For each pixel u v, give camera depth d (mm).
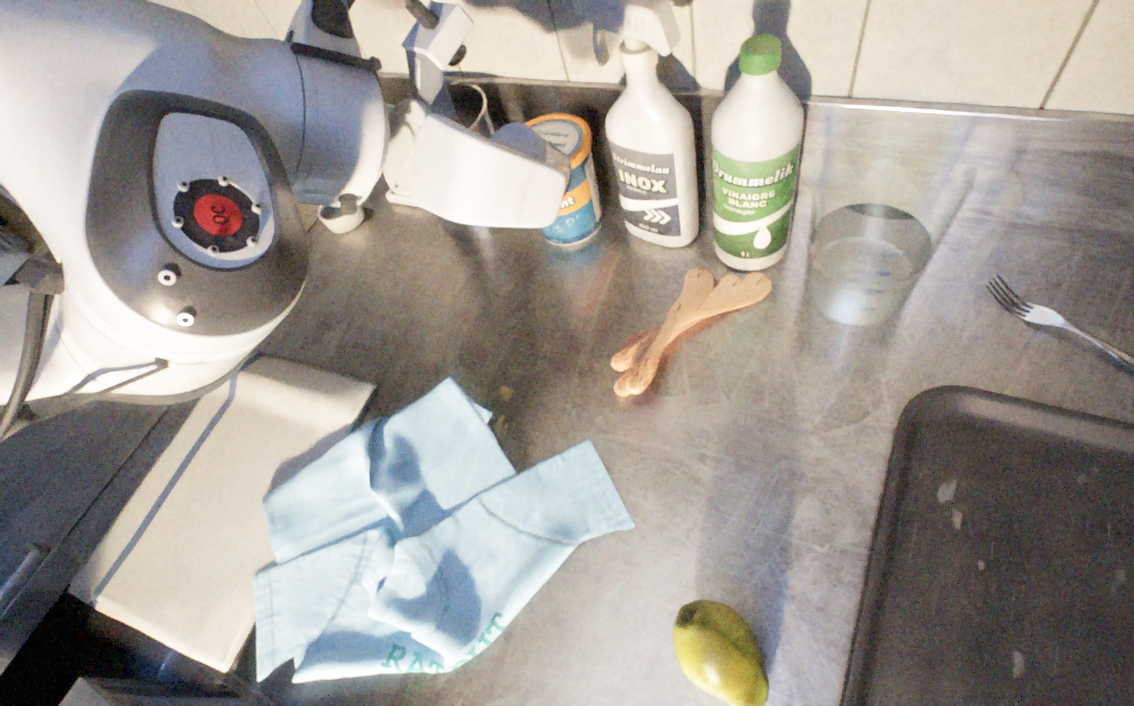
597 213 711
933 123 515
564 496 553
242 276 242
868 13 474
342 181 326
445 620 497
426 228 814
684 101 608
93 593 613
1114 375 491
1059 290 543
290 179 308
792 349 579
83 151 227
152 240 221
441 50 348
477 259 756
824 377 555
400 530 551
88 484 711
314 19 322
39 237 1038
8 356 276
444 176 334
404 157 375
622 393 590
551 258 725
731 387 573
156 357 263
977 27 449
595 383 614
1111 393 484
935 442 495
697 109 610
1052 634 405
